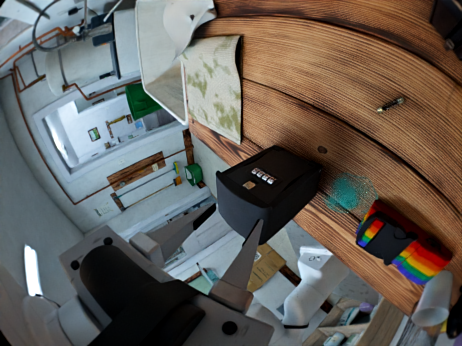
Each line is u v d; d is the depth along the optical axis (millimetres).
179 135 2789
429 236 111
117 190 2469
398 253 130
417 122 102
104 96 5172
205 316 56
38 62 742
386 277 177
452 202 83
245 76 253
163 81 909
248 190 191
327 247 266
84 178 1938
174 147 2853
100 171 2097
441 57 53
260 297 1959
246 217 180
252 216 173
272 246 2366
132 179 2565
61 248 1334
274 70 209
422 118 96
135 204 2883
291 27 158
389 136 133
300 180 196
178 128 2683
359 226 190
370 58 114
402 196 138
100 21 558
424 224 118
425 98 86
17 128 845
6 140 671
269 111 250
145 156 2550
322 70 161
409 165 125
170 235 111
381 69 111
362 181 178
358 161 173
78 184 1895
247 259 101
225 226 2466
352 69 134
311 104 198
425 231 117
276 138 263
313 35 145
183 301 55
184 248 2043
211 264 2285
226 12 210
